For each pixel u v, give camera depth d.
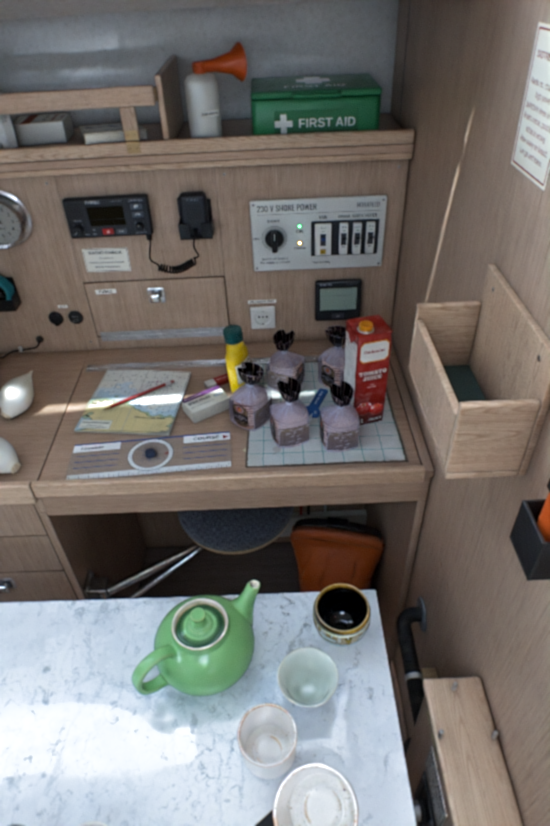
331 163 1.197
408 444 1.165
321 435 1.159
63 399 1.323
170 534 1.980
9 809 0.758
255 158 1.159
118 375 1.379
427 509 1.179
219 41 1.260
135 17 1.227
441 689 0.867
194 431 1.220
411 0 1.115
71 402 1.313
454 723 0.828
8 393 1.244
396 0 1.217
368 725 0.828
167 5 0.778
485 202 0.786
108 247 1.304
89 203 1.219
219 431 1.217
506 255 0.724
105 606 0.994
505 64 0.695
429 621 1.196
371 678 0.881
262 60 1.286
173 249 1.311
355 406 1.174
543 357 0.614
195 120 1.165
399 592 1.403
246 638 0.855
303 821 0.577
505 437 0.653
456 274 0.927
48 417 1.275
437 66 0.971
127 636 0.950
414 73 1.123
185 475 1.093
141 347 1.481
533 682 0.692
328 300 1.386
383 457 1.138
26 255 1.312
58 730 0.836
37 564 1.292
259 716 0.804
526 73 0.640
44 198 1.229
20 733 0.834
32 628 0.966
